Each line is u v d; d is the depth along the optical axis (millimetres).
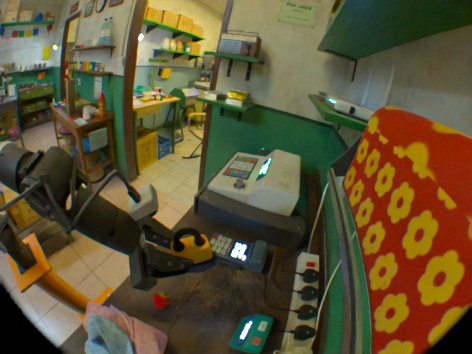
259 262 361
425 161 92
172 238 223
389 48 358
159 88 2676
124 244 141
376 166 176
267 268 401
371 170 186
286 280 363
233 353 146
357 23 311
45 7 1207
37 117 1910
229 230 525
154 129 2870
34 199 72
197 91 3606
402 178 117
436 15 110
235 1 889
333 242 425
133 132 1643
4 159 54
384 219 121
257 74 981
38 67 1658
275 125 1030
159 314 204
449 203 51
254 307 276
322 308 241
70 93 1131
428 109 196
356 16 279
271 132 1048
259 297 306
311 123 963
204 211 526
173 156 2431
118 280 667
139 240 156
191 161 2425
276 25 870
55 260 475
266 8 855
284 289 306
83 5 1314
